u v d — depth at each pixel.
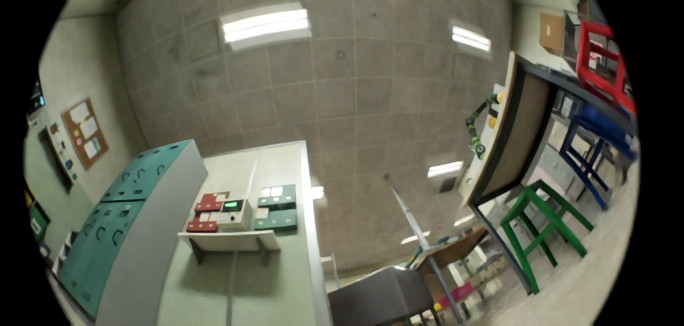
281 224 1.156
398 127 3.100
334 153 3.183
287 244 1.072
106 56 1.004
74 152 0.670
